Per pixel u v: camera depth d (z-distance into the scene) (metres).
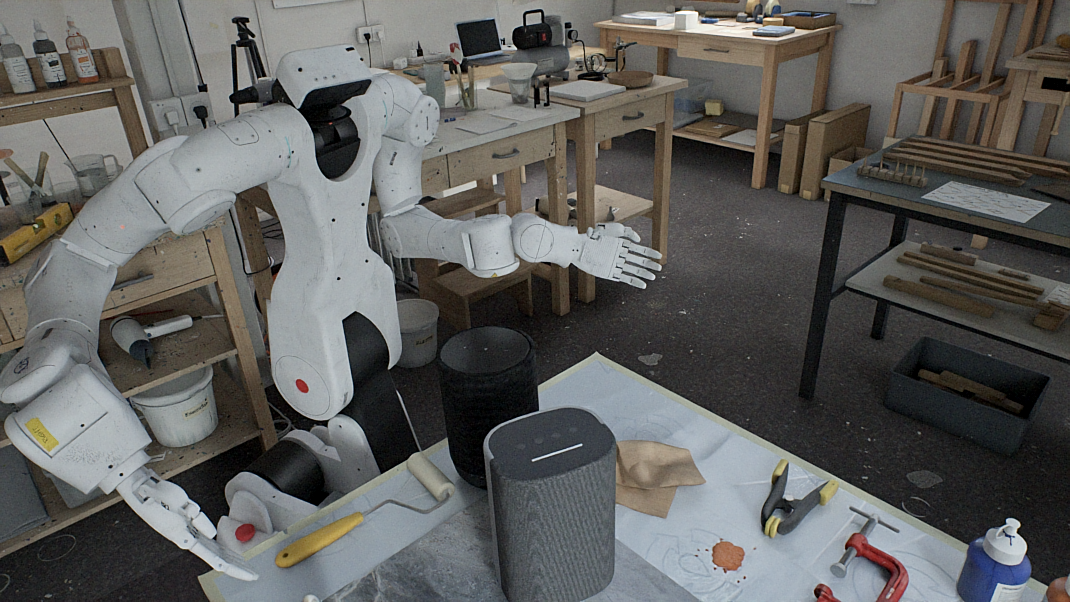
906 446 2.232
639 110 2.964
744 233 3.756
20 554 1.978
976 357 2.417
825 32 4.204
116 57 2.063
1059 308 2.049
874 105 4.357
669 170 3.239
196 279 1.912
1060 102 3.019
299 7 3.941
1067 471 2.103
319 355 1.200
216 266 1.938
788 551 0.985
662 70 5.328
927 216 1.952
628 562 0.978
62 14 3.225
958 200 1.915
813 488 1.090
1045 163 2.113
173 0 2.043
